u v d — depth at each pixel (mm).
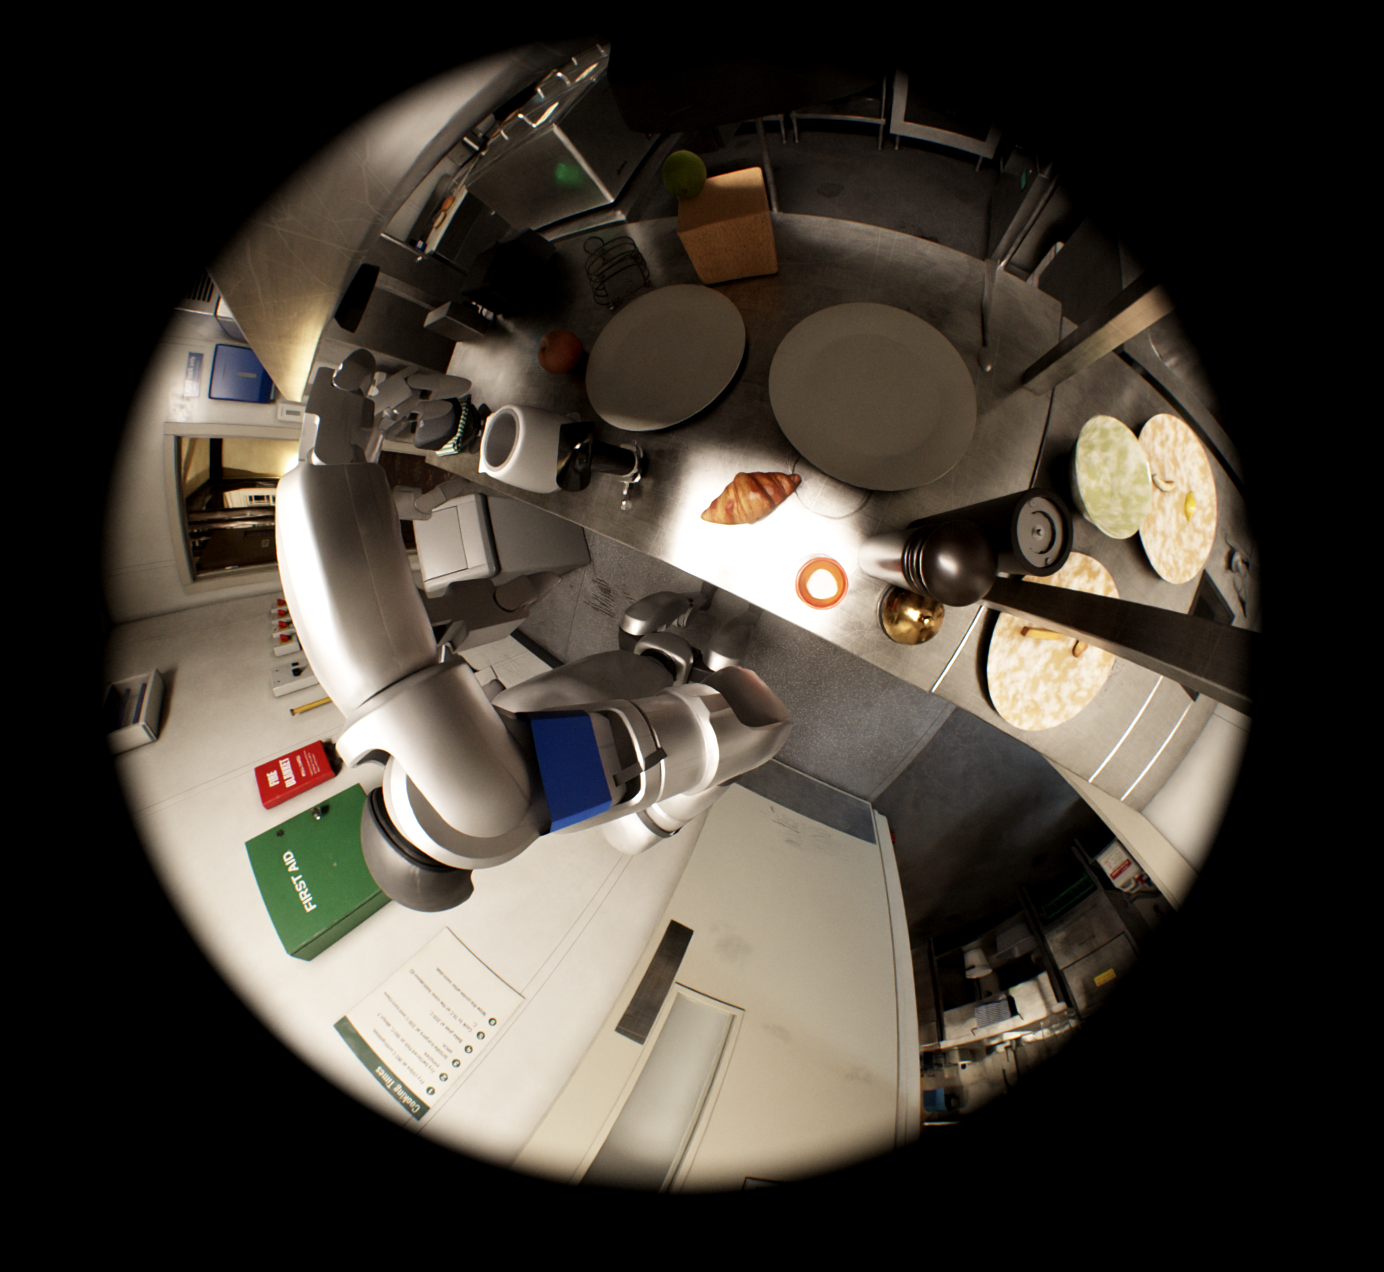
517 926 512
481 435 512
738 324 290
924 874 1095
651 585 1450
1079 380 129
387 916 348
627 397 383
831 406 284
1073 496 166
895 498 284
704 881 698
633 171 242
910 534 173
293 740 543
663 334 339
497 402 500
